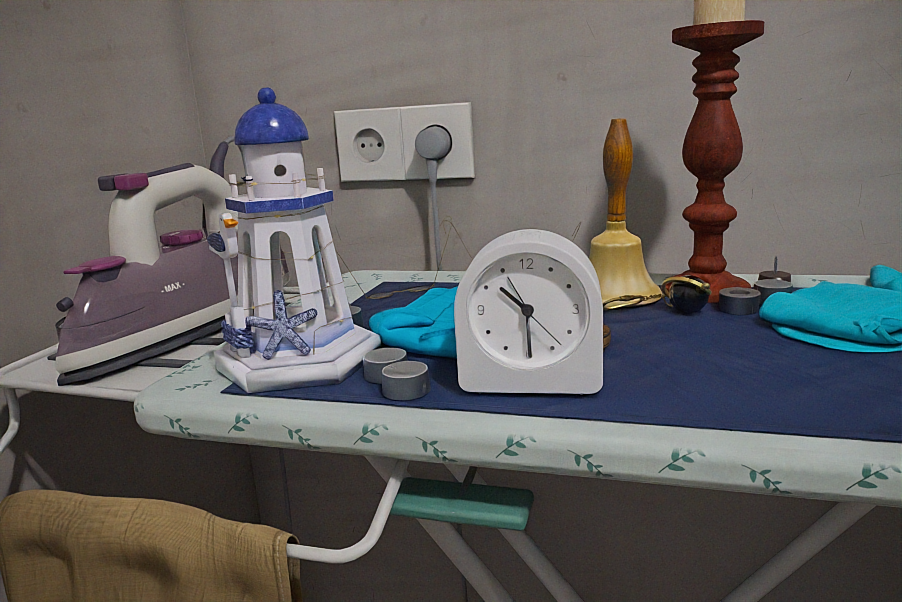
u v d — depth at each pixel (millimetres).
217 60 854
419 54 779
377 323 543
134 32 775
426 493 442
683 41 564
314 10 801
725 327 535
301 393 460
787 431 369
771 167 707
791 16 665
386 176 822
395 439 413
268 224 464
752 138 704
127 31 765
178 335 619
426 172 806
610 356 491
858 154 681
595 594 910
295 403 450
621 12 707
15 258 639
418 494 442
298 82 831
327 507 1001
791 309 509
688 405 407
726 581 850
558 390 426
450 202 817
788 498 798
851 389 414
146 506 436
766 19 671
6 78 626
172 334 613
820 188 699
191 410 457
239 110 865
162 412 463
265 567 403
